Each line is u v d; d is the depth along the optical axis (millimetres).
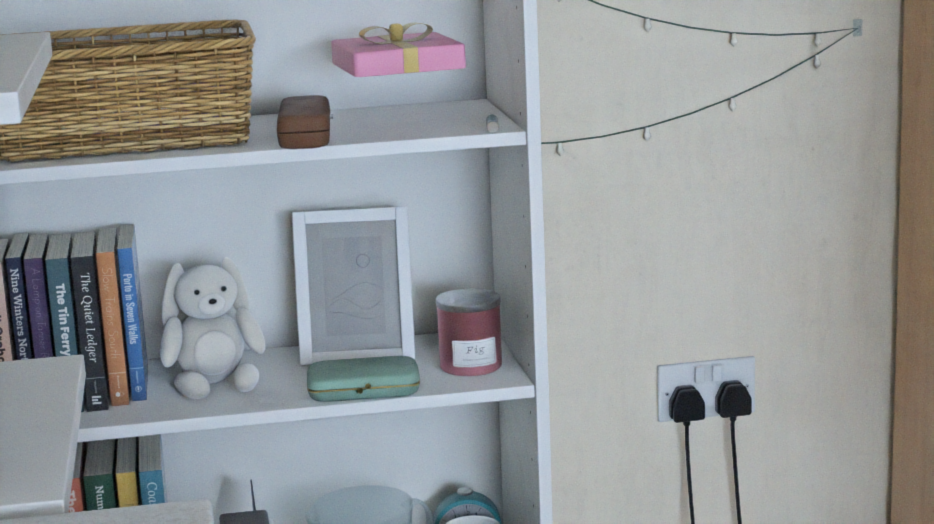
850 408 2513
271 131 2096
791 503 2536
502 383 2120
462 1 2230
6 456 1321
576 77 2311
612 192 2362
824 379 2493
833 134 2398
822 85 2377
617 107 2332
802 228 2426
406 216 2207
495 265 2314
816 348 2478
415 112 2186
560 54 2299
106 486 2110
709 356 2451
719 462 2497
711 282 2422
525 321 2135
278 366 2224
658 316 2421
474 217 2308
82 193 2206
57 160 1973
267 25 2193
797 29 2349
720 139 2370
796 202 2414
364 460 2369
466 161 2286
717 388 2456
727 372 2453
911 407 2439
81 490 2082
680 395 2419
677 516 2507
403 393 2080
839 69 2375
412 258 2307
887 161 2423
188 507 1200
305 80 2220
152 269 2248
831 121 2393
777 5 2336
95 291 2043
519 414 2232
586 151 2340
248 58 1985
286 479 2356
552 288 2382
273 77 2212
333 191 2264
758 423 2492
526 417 2184
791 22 2345
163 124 2015
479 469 2403
